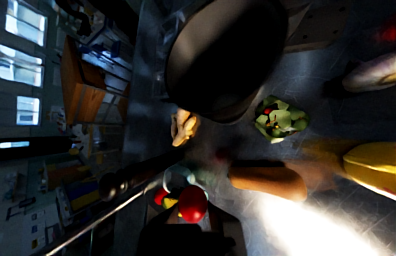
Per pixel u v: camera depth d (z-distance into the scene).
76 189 2.473
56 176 2.828
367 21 0.146
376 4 0.142
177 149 0.329
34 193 2.621
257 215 0.211
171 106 0.349
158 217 0.100
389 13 0.137
